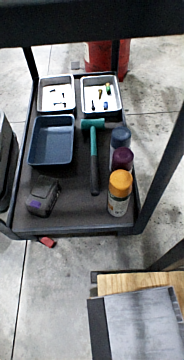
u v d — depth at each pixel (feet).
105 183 2.570
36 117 3.063
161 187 1.465
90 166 2.638
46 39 1.016
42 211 2.210
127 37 1.020
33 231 2.240
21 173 2.724
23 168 2.765
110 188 1.907
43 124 3.162
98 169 2.687
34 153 2.858
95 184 2.454
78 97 3.479
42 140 2.994
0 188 2.804
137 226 2.180
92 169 2.567
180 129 0.981
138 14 0.941
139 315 1.688
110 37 1.018
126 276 1.856
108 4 0.906
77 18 0.946
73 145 2.927
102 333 1.635
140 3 0.907
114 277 1.857
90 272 2.586
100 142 2.927
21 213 2.423
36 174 2.702
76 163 2.758
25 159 2.844
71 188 2.561
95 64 4.301
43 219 2.367
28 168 2.760
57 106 3.369
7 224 2.292
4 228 2.100
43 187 2.301
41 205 2.225
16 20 0.946
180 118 0.922
